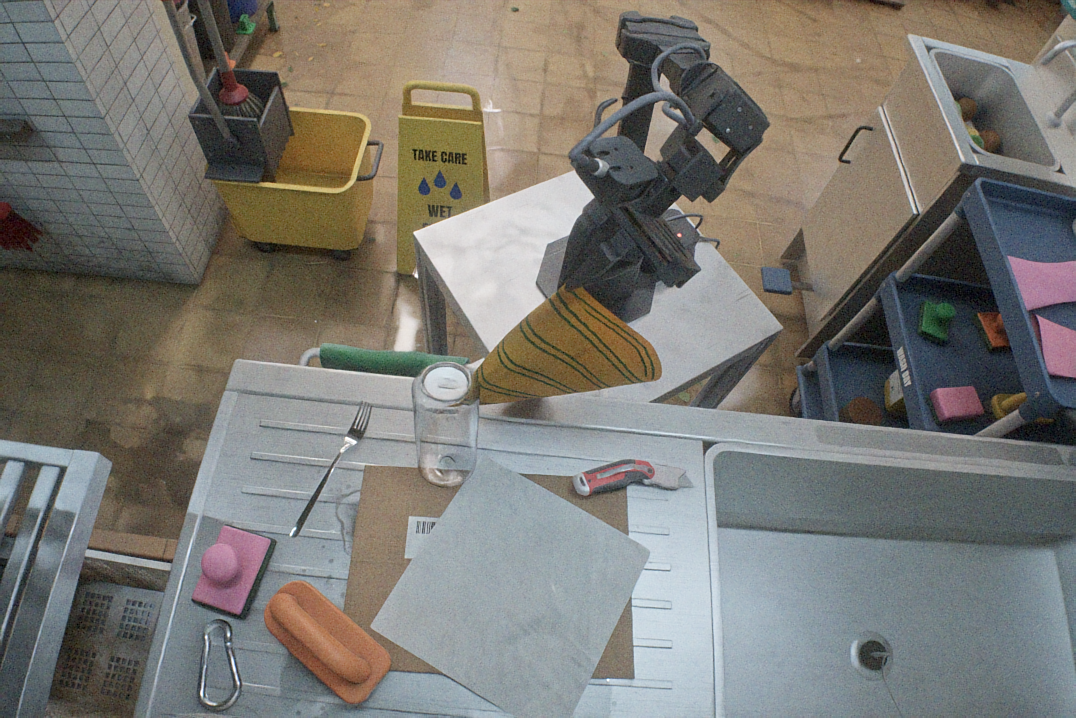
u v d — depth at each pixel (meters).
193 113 1.502
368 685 0.632
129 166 1.442
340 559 0.740
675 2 2.824
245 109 1.556
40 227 1.665
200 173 1.798
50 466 0.607
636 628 0.734
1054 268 1.042
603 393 0.916
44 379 1.690
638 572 0.756
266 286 1.900
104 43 1.261
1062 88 1.302
